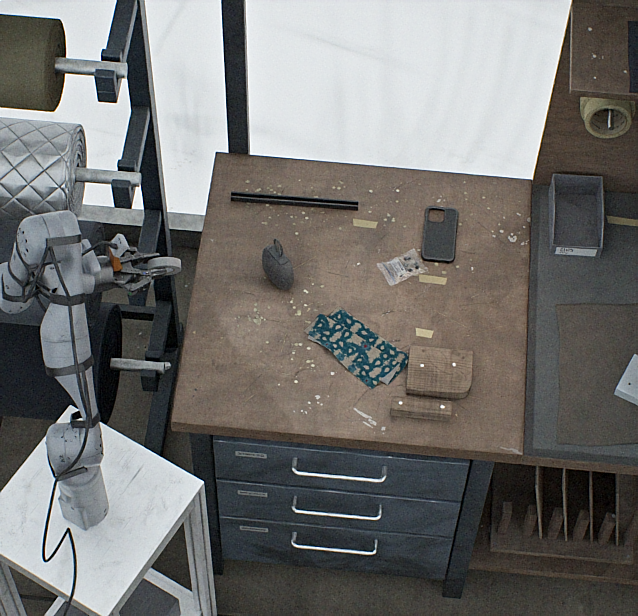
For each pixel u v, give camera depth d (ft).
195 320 11.611
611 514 12.770
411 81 13.416
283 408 11.231
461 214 12.151
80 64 10.282
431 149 14.165
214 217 12.105
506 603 13.606
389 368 11.383
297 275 11.833
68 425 10.131
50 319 9.870
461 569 13.081
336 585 13.673
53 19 10.215
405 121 13.884
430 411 11.122
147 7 12.973
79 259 9.801
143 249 12.654
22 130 11.095
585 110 11.224
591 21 10.498
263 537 12.839
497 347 11.523
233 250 11.946
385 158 14.343
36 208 11.110
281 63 13.392
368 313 11.663
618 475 12.356
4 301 10.552
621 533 13.154
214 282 11.790
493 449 11.080
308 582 13.685
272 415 11.200
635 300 11.755
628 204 12.222
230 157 12.414
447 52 13.086
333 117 13.935
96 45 13.436
